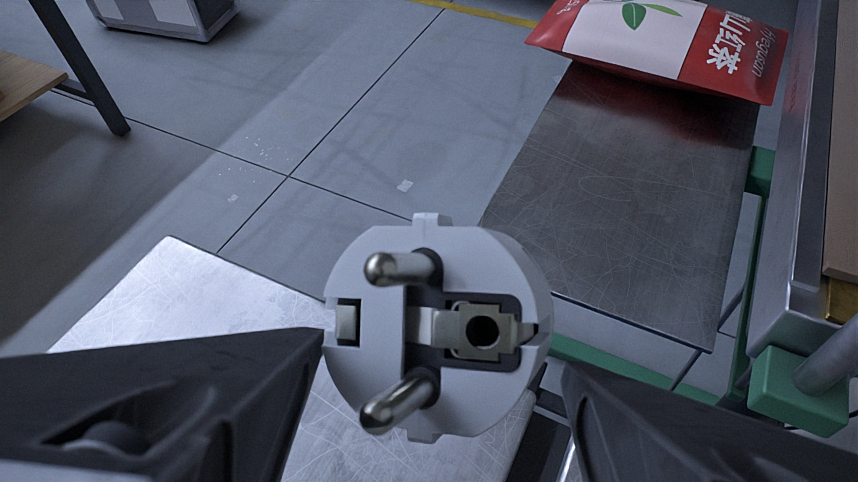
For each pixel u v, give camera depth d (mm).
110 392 51
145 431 51
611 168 442
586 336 1169
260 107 1707
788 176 320
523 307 82
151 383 56
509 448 284
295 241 1358
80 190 1492
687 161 445
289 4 2115
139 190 1486
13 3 2177
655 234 398
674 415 72
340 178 1496
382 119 1654
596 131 472
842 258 259
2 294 1278
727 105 490
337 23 2016
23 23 2075
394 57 1865
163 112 1703
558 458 297
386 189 1465
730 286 1241
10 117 1706
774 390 249
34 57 1922
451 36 1940
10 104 1483
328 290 92
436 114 1662
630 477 68
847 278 250
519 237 399
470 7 2065
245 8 2104
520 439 290
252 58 1883
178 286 355
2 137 1645
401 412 72
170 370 61
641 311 357
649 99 498
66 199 1471
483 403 83
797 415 249
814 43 377
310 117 1669
